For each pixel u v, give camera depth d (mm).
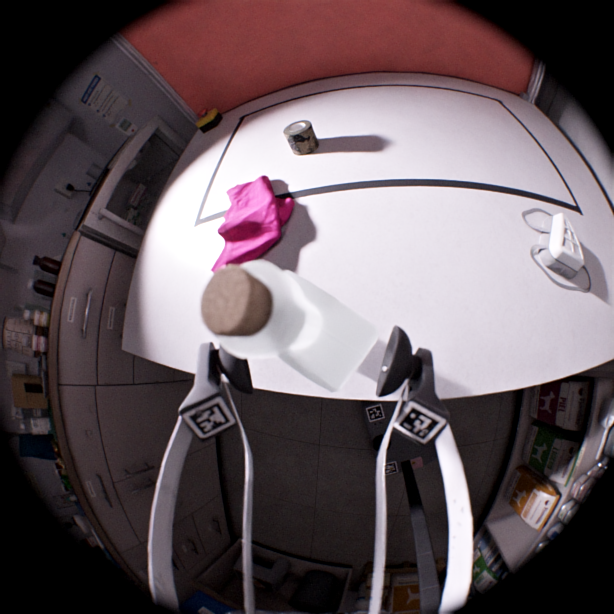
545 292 148
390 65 294
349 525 664
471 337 178
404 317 206
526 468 353
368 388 201
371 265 228
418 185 229
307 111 342
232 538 782
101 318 420
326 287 238
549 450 261
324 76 376
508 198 182
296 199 280
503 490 388
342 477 759
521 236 170
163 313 322
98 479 241
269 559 618
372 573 436
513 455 435
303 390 221
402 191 234
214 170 377
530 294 157
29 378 210
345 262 238
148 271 373
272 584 382
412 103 267
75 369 306
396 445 605
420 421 68
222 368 88
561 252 117
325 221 257
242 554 596
